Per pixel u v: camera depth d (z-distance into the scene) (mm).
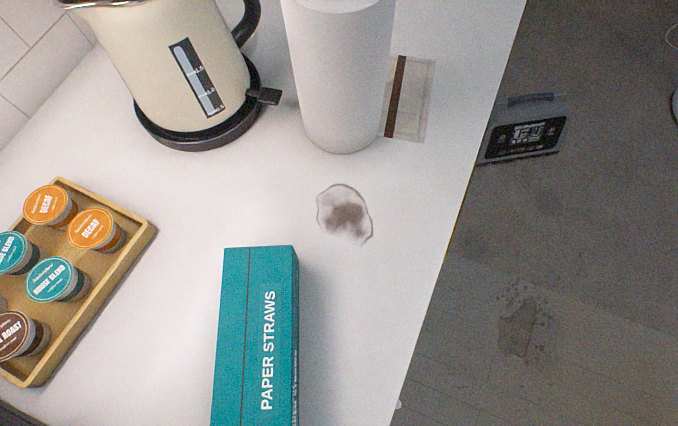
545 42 1805
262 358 376
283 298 398
